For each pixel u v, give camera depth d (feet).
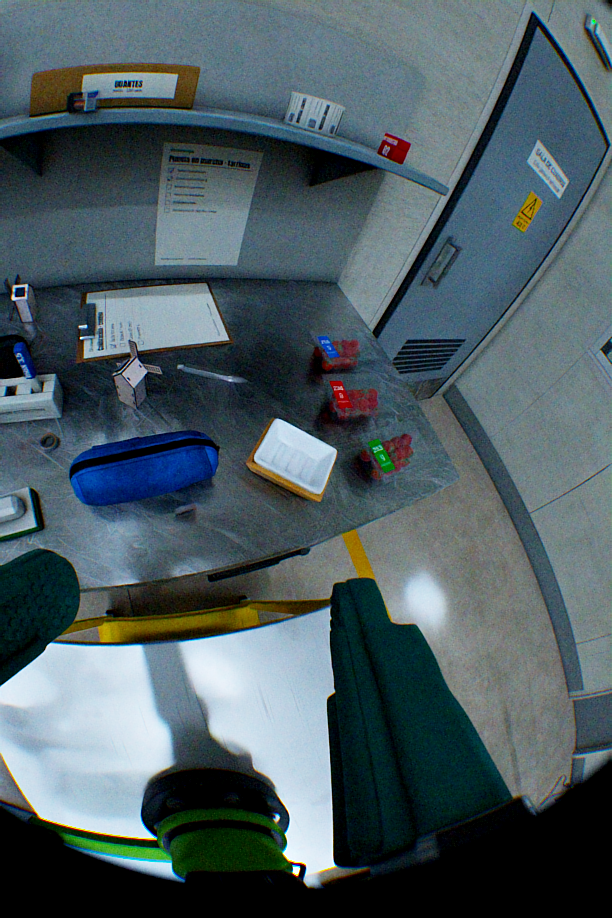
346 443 1.818
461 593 3.968
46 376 1.354
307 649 0.963
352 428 1.902
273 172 1.936
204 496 1.407
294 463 1.556
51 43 0.670
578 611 3.019
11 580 0.165
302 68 1.323
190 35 0.982
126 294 2.136
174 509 1.326
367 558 4.167
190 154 1.653
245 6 0.881
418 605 3.763
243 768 0.537
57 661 0.657
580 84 1.109
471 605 3.827
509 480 5.310
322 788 0.475
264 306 2.462
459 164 2.225
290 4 0.939
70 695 0.577
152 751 0.514
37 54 0.683
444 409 6.797
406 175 1.455
